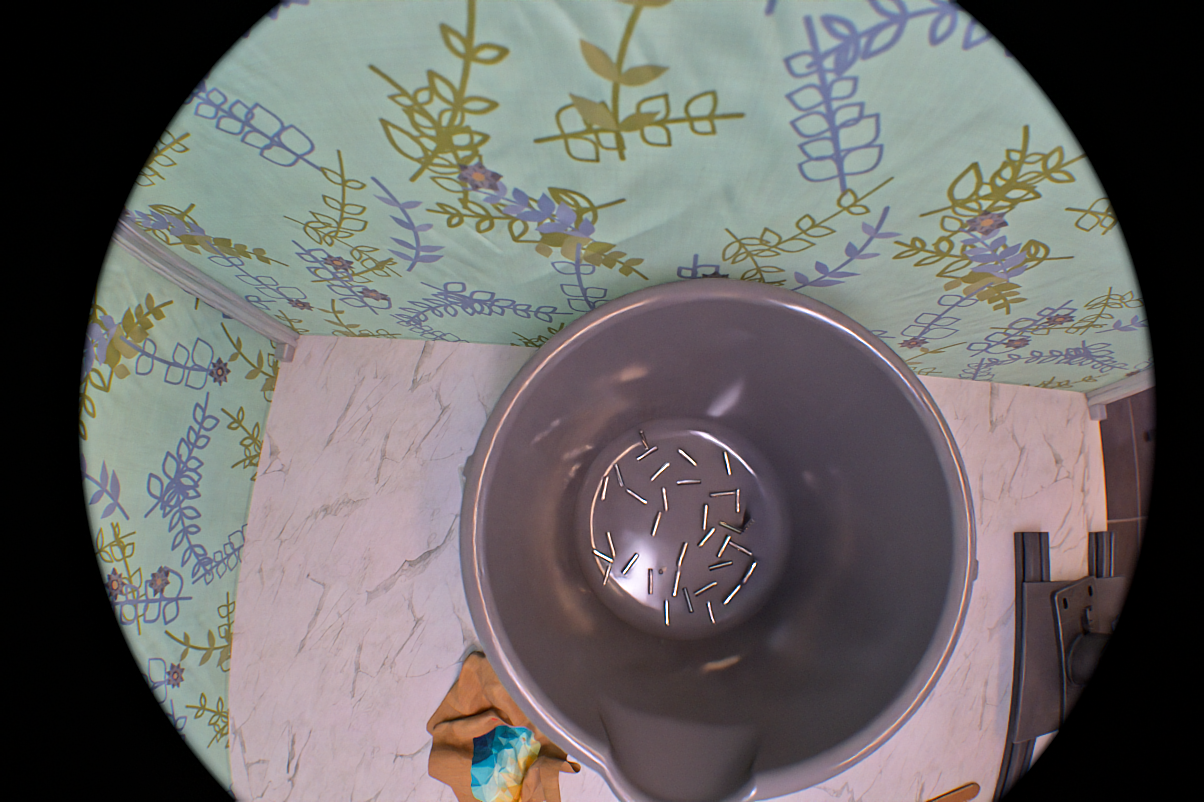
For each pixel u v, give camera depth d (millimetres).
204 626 457
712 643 463
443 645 501
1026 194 247
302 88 217
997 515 527
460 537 293
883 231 307
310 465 547
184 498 435
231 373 494
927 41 170
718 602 506
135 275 352
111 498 341
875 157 244
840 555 413
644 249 357
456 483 541
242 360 509
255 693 486
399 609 510
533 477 376
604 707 311
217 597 480
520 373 315
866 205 284
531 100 228
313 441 554
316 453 550
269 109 229
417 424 557
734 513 527
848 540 406
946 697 482
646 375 424
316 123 242
